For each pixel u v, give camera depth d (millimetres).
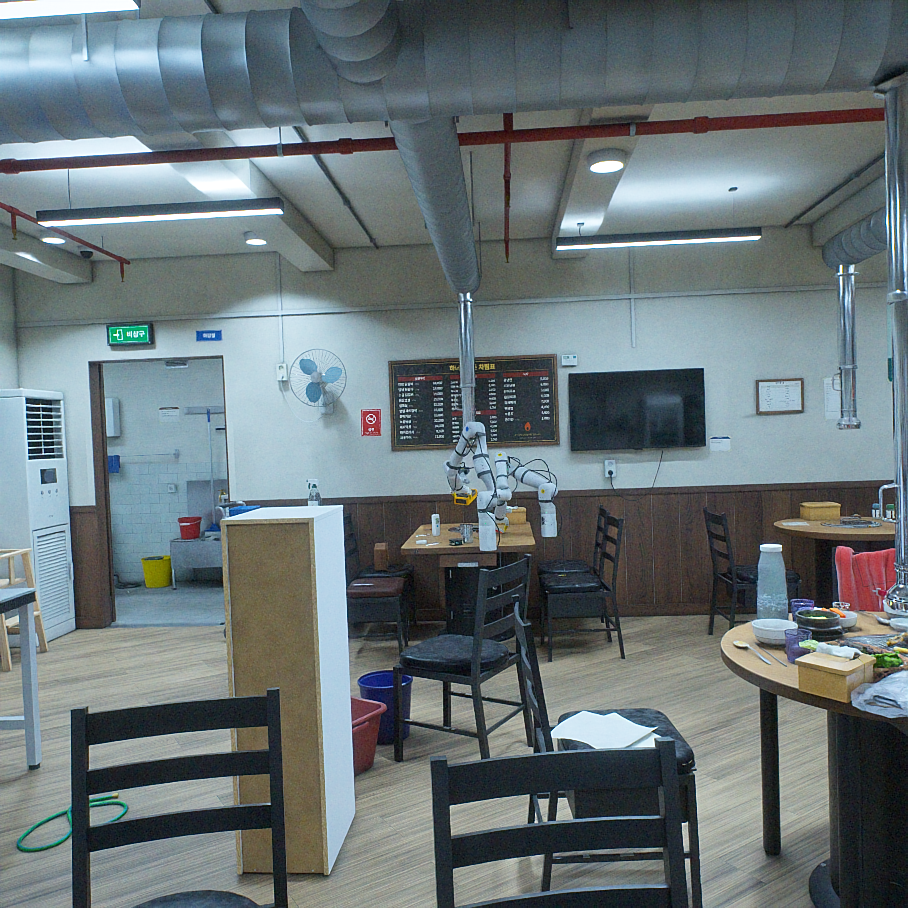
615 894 1296
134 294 5837
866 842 2080
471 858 1274
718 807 2804
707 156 4065
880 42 2003
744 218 5315
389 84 2099
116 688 4446
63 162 3261
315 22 1824
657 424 5564
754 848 2525
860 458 5561
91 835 1571
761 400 5577
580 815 2188
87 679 4640
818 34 1999
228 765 1649
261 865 2471
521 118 3485
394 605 4740
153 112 2170
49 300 5877
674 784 1308
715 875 2381
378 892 2357
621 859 2174
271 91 2118
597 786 1321
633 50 2032
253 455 5825
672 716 3702
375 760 3322
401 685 3298
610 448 5590
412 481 5760
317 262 5466
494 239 5639
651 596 5686
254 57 2076
